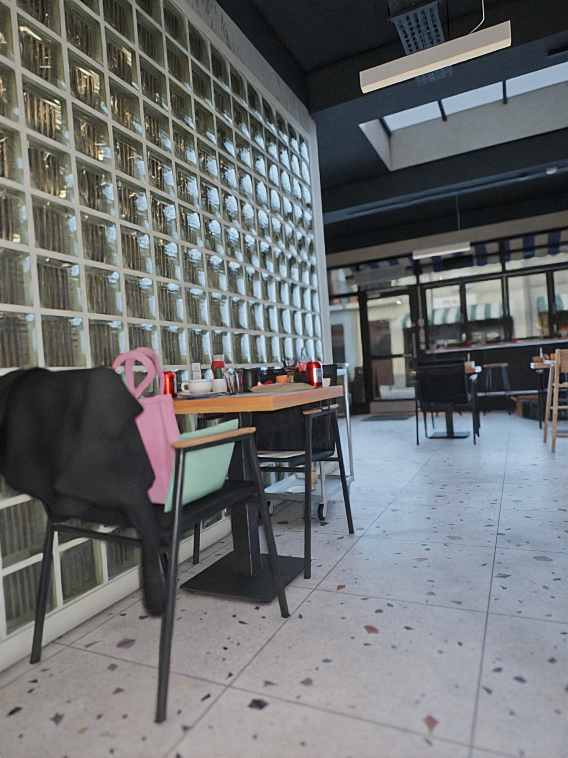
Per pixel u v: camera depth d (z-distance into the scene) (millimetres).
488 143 5524
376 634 1481
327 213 6485
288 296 3415
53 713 1225
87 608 1715
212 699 1234
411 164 5901
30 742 1129
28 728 1177
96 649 1512
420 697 1185
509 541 2159
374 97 3800
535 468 3545
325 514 2675
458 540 2217
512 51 3357
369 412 8798
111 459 1045
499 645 1377
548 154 5329
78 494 1014
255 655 1416
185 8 2482
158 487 1475
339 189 6373
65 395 1137
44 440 1214
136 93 2118
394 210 7587
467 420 6788
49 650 1526
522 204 7498
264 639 1499
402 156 5943
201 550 2332
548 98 5251
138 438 1192
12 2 1600
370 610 1631
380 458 4388
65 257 1729
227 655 1427
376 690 1223
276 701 1209
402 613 1596
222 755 1047
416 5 2750
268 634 1526
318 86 3929
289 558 2094
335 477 3118
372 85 2813
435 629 1485
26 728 1177
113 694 1283
